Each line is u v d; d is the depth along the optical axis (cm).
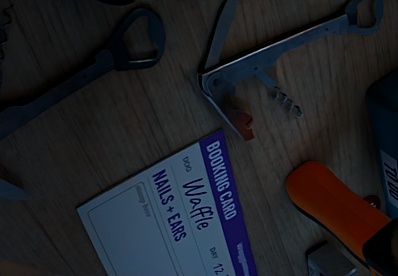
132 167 33.3
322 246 48.3
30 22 24.6
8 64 24.8
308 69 38.2
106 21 27.5
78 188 31.4
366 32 39.1
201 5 30.7
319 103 40.5
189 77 32.7
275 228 44.3
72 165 30.4
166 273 39.0
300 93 38.9
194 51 32.0
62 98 27.3
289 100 38.0
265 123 38.3
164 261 38.4
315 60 38.2
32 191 29.4
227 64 32.9
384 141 44.8
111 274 35.9
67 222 32.0
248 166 39.3
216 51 32.4
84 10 26.3
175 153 34.6
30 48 25.3
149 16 28.7
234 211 40.3
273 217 43.5
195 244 39.5
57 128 28.6
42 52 25.9
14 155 27.6
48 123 28.1
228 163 37.7
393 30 41.3
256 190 41.0
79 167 30.8
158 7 29.0
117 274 36.2
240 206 40.4
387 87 42.3
